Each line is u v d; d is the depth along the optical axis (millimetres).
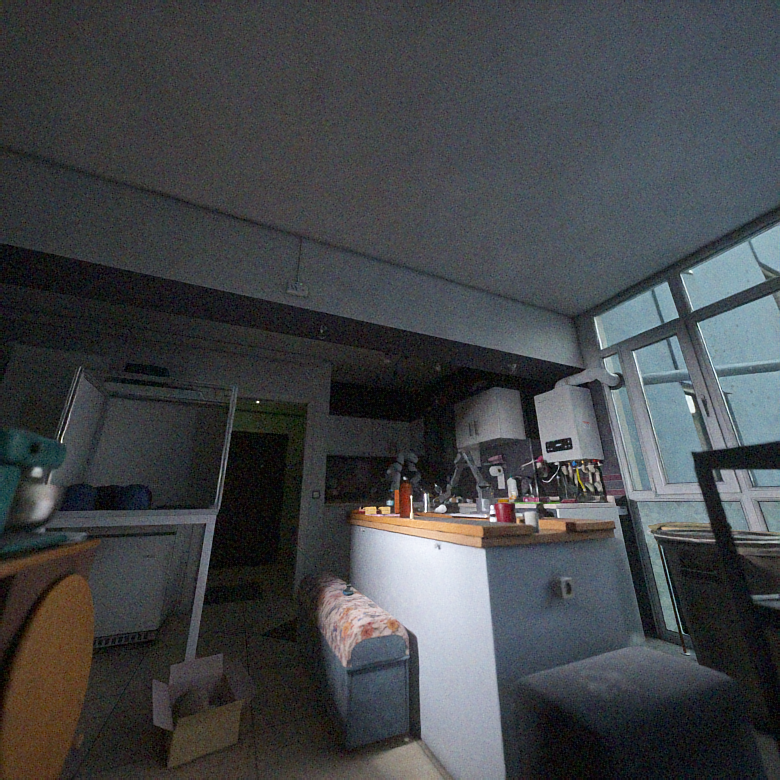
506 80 1411
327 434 3931
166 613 2597
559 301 2988
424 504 2638
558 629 1184
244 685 1514
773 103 1501
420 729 1369
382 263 2460
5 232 1563
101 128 1578
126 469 2382
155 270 1788
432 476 4749
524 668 1088
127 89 1430
